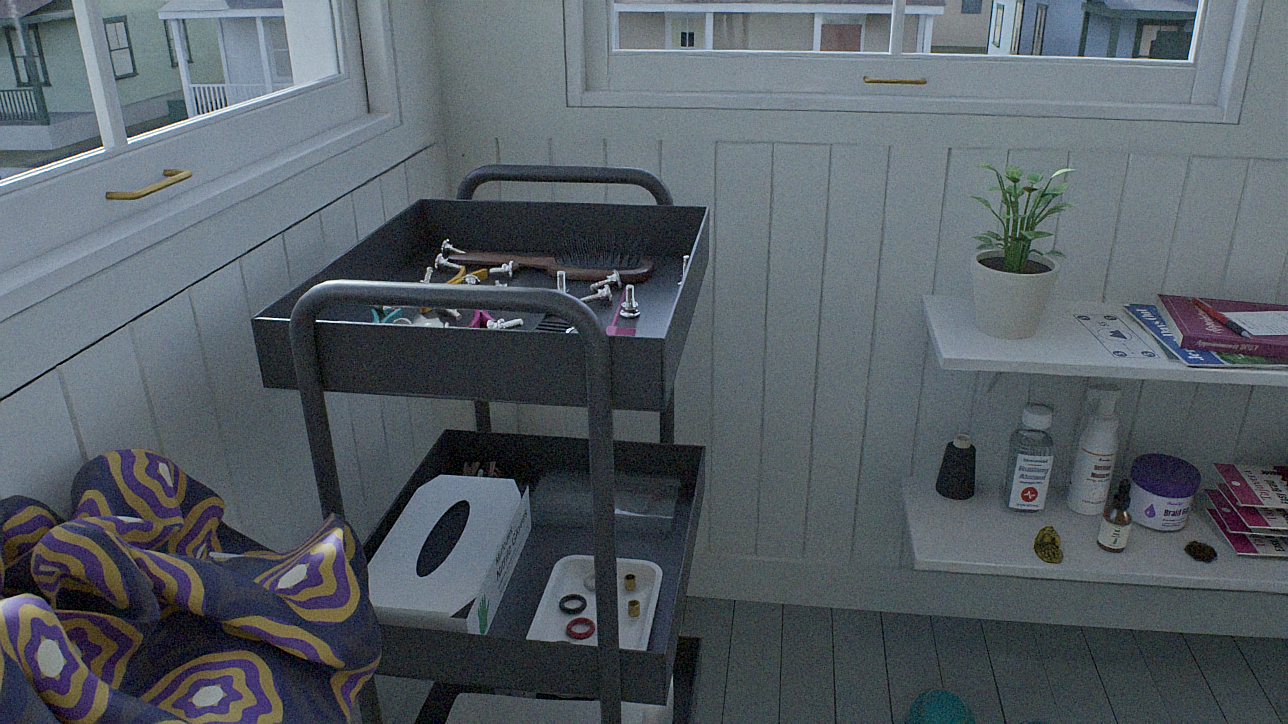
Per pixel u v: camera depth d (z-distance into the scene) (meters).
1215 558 1.312
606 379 0.712
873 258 1.390
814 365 1.474
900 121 1.308
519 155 1.405
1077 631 1.575
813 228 1.385
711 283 1.444
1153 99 1.281
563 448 1.205
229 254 0.875
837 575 1.617
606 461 0.740
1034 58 1.288
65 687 0.479
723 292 1.447
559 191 1.419
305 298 0.720
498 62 1.356
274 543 0.975
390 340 0.744
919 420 1.487
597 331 0.696
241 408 0.902
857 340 1.447
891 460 1.522
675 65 1.361
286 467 0.993
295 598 0.623
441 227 1.105
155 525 0.631
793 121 1.330
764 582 1.645
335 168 1.075
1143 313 1.305
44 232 0.695
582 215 1.074
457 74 1.372
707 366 1.502
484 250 1.109
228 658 0.586
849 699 1.445
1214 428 1.418
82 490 0.628
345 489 1.136
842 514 1.577
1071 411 1.442
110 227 0.754
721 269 1.432
